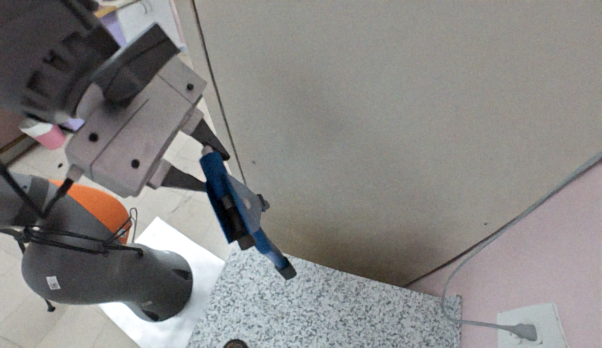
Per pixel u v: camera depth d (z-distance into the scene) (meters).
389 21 0.224
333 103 0.326
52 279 0.319
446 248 0.544
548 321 0.261
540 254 0.318
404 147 0.347
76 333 1.030
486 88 0.240
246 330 0.493
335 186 0.479
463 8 0.191
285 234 0.783
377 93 0.293
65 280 0.329
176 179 0.207
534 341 0.269
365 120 0.332
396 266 0.724
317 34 0.258
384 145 0.356
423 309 0.527
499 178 0.330
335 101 0.323
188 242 0.793
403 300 0.542
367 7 0.220
